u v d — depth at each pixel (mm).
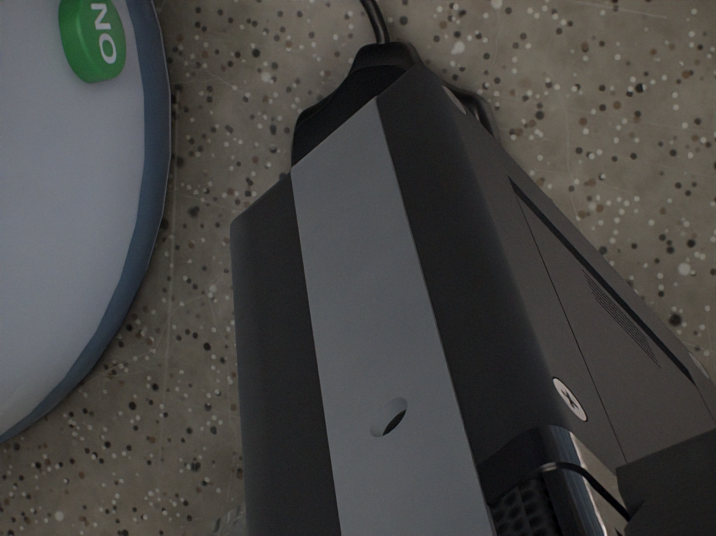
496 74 401
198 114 431
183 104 432
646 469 97
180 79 431
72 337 412
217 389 442
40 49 364
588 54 392
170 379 446
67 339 410
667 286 394
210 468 447
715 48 381
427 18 405
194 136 432
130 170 406
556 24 394
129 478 456
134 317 447
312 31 416
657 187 391
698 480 93
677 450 98
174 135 434
